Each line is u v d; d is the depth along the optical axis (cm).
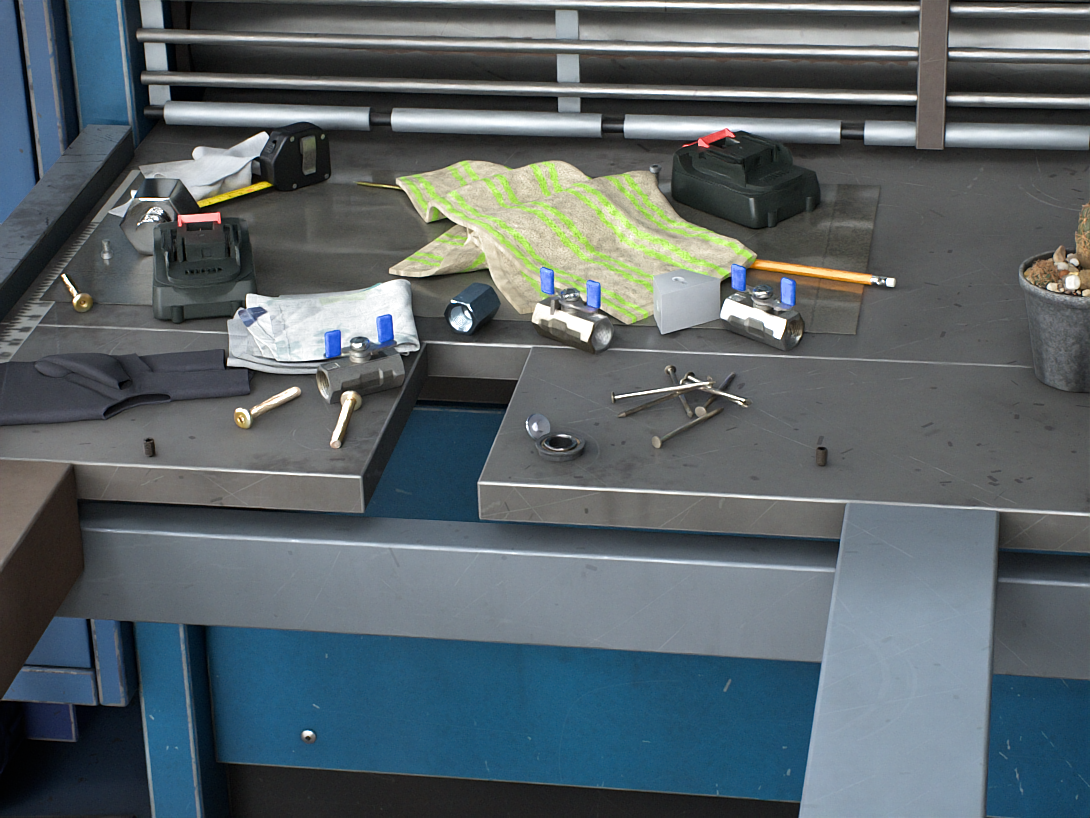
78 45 252.7
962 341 213.0
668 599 197.5
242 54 263.0
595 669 277.1
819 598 195.4
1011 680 269.6
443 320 219.7
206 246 222.8
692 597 197.1
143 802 300.2
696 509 193.5
